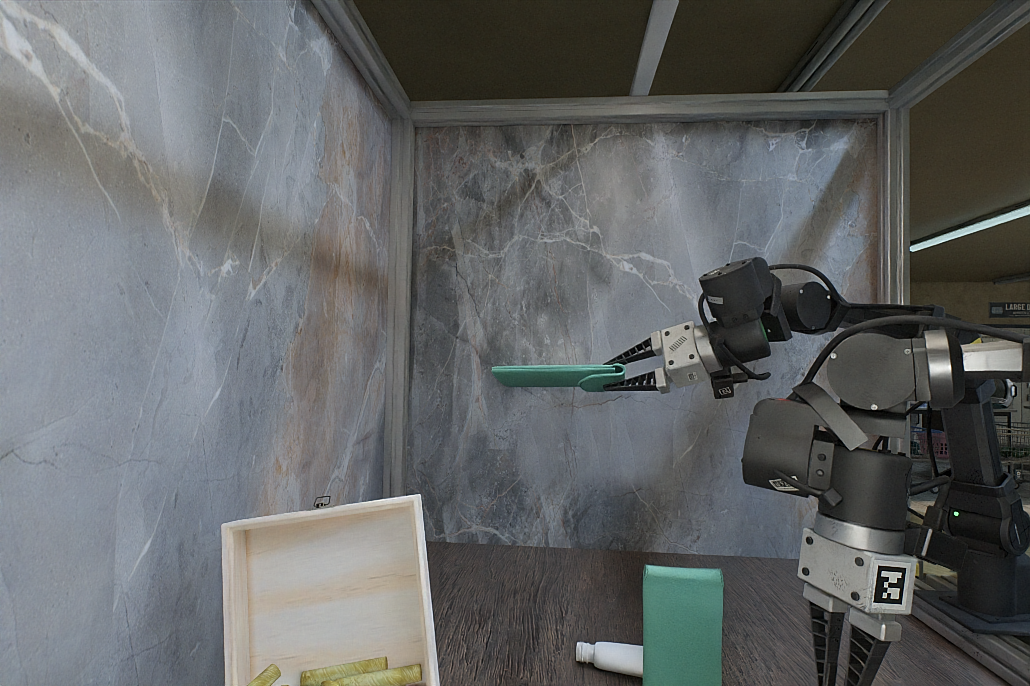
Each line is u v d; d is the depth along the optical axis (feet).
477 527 3.789
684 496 3.674
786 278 3.659
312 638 1.706
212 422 1.879
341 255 2.959
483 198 3.855
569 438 3.752
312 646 1.701
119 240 1.471
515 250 3.824
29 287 1.224
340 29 2.781
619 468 3.717
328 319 2.806
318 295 2.686
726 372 2.117
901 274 3.480
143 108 1.548
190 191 1.749
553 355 3.779
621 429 3.724
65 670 1.330
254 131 2.106
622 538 3.701
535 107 3.741
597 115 3.676
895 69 8.139
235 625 1.619
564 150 3.816
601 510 3.719
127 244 1.498
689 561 3.518
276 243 2.282
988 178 12.662
